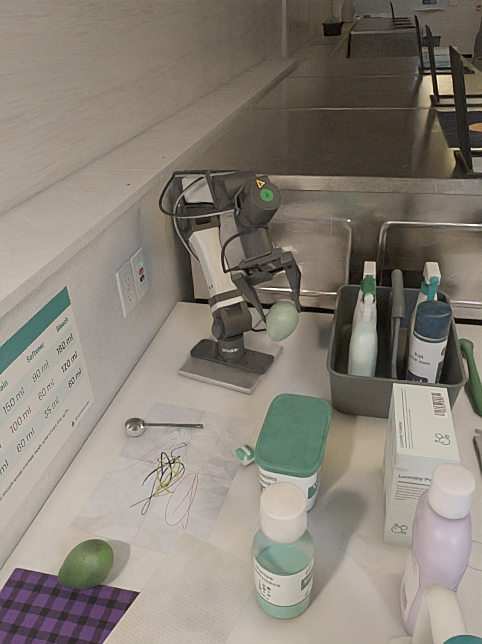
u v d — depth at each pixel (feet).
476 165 4.570
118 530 2.914
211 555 2.759
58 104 4.154
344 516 2.933
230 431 3.539
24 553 2.821
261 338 4.487
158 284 4.580
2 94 3.523
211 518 2.955
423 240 4.297
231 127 5.909
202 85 7.569
